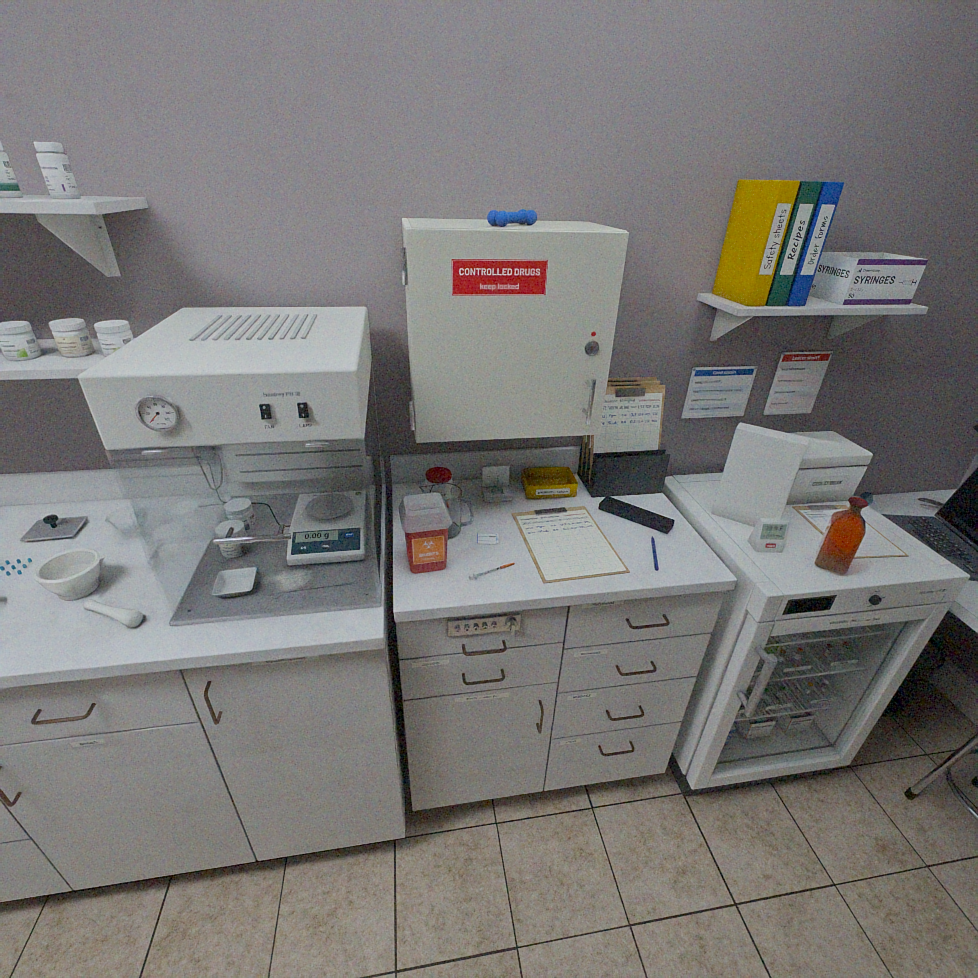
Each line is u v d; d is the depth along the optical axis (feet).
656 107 3.967
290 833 4.548
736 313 4.220
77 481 4.647
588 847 5.174
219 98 3.531
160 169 3.673
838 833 5.350
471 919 4.646
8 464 4.532
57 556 3.729
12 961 4.317
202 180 3.743
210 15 3.320
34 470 4.595
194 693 3.532
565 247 3.533
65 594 3.607
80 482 4.656
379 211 4.019
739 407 5.416
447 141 3.862
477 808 5.464
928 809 5.583
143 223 3.815
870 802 5.630
